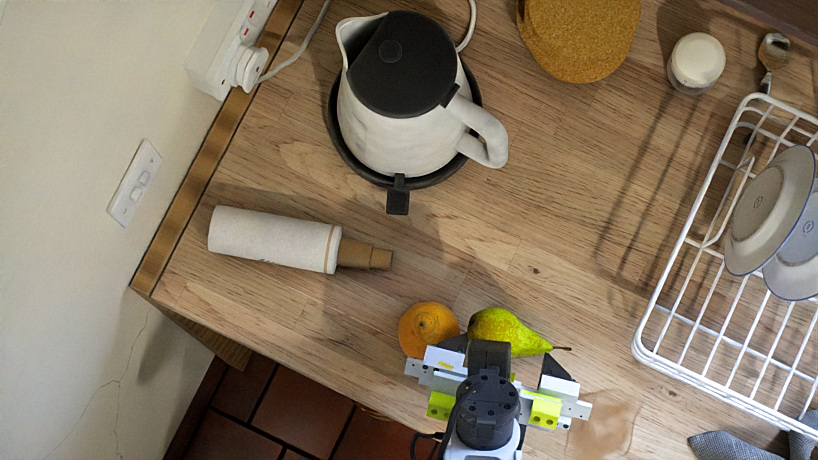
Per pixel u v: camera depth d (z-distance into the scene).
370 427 2.722
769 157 1.882
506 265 1.857
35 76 1.281
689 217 1.741
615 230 1.865
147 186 1.722
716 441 1.798
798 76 1.902
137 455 2.351
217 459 2.712
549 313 1.846
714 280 1.853
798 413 1.821
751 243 1.733
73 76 1.366
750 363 1.833
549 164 1.882
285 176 1.880
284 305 1.849
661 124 1.891
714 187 1.875
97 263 1.696
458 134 1.808
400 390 1.828
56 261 1.554
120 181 1.642
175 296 1.852
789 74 1.903
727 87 1.900
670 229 1.865
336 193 1.876
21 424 1.689
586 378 1.830
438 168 1.858
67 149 1.437
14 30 1.197
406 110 1.669
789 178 1.726
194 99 1.774
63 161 1.441
